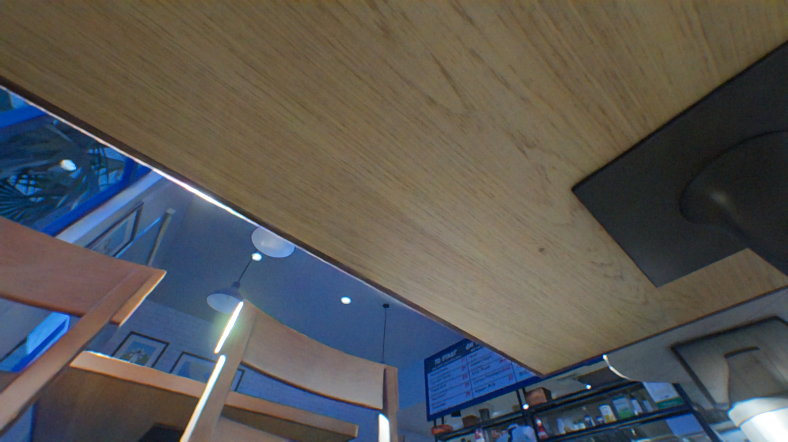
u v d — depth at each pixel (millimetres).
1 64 211
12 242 403
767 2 187
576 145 250
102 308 395
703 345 445
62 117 234
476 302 395
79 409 662
